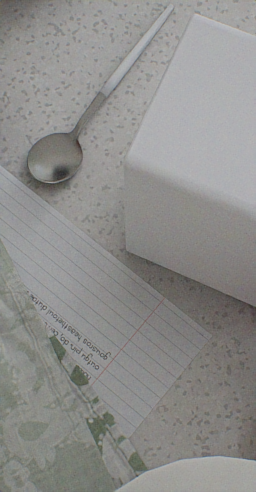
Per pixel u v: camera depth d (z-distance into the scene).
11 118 0.538
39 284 0.510
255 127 0.396
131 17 0.556
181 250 0.471
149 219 0.447
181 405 0.493
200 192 0.389
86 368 0.498
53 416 0.488
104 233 0.519
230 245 0.430
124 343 0.502
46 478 0.479
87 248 0.516
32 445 0.484
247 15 0.557
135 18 0.556
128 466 0.483
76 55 0.549
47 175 0.522
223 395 0.494
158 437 0.488
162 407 0.492
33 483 0.478
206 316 0.506
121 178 0.528
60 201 0.524
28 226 0.520
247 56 0.405
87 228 0.520
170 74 0.403
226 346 0.502
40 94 0.542
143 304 0.508
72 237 0.518
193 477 0.366
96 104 0.532
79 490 0.478
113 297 0.509
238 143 0.394
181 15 0.557
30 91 0.543
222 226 0.411
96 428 0.488
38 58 0.549
